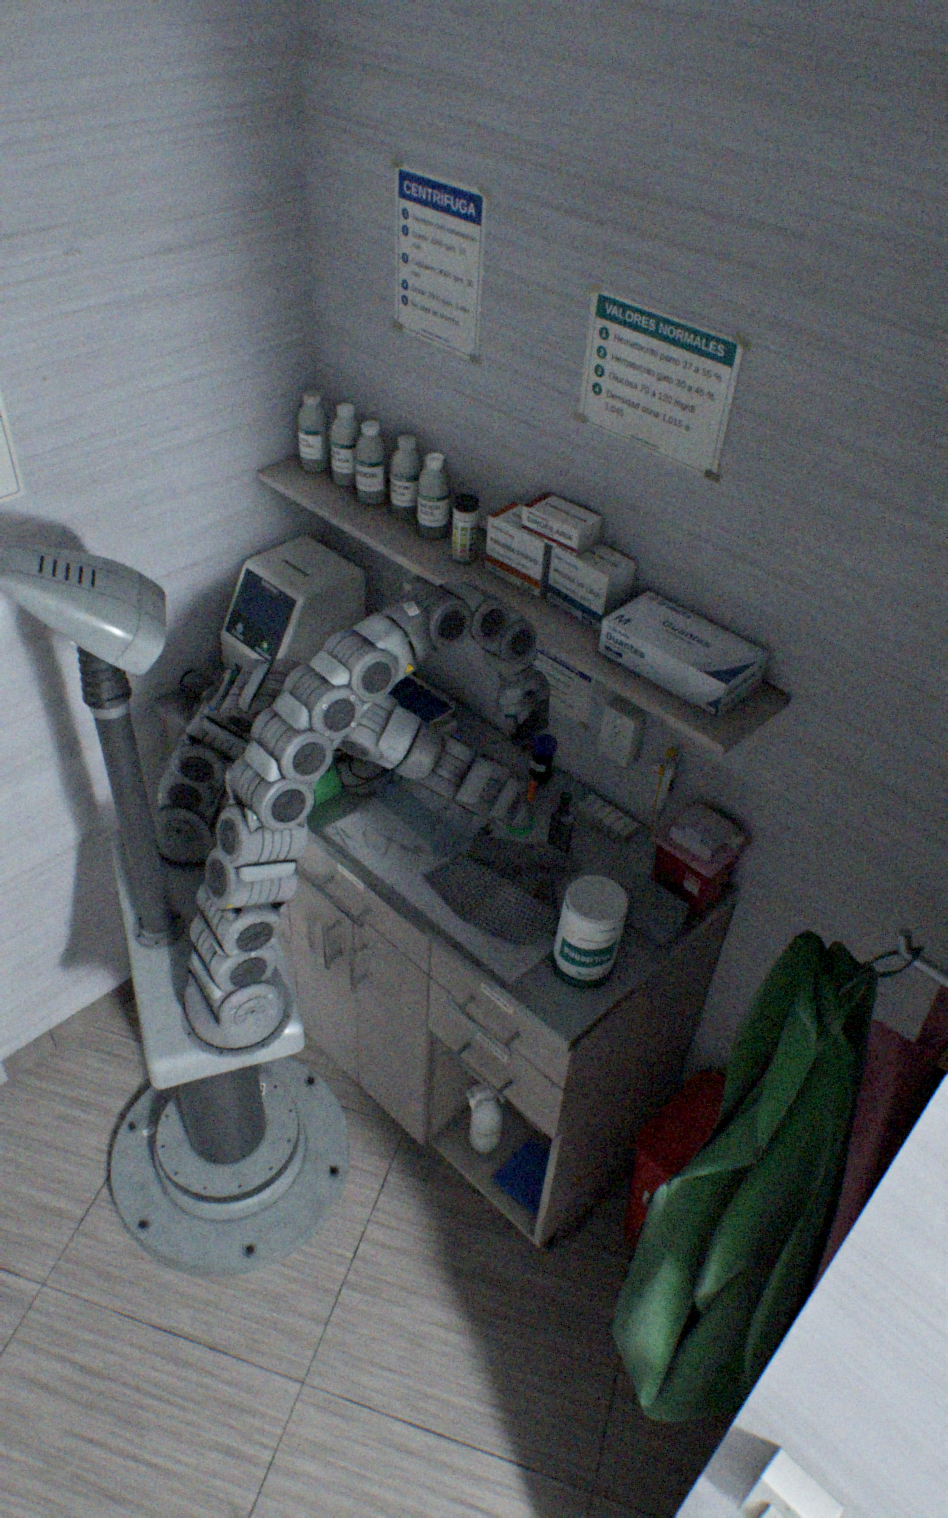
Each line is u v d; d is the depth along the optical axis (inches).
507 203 68.46
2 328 70.03
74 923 102.36
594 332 68.17
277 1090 100.82
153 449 82.56
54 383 74.36
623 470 71.62
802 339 58.75
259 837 62.78
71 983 106.29
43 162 66.77
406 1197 99.56
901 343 55.12
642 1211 91.88
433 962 80.58
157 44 68.06
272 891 65.28
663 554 72.46
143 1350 89.11
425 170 71.95
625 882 81.30
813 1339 36.65
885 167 51.90
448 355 78.21
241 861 62.85
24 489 76.61
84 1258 94.34
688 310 62.85
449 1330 91.25
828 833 73.34
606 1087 82.51
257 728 62.83
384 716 67.63
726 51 54.69
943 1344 31.80
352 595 92.81
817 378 59.16
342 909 83.73
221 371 83.38
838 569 63.60
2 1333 89.61
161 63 68.81
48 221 68.73
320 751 61.93
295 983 103.13
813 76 52.33
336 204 79.29
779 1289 38.91
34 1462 82.98
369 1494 82.36
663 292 63.47
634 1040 81.49
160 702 94.57
